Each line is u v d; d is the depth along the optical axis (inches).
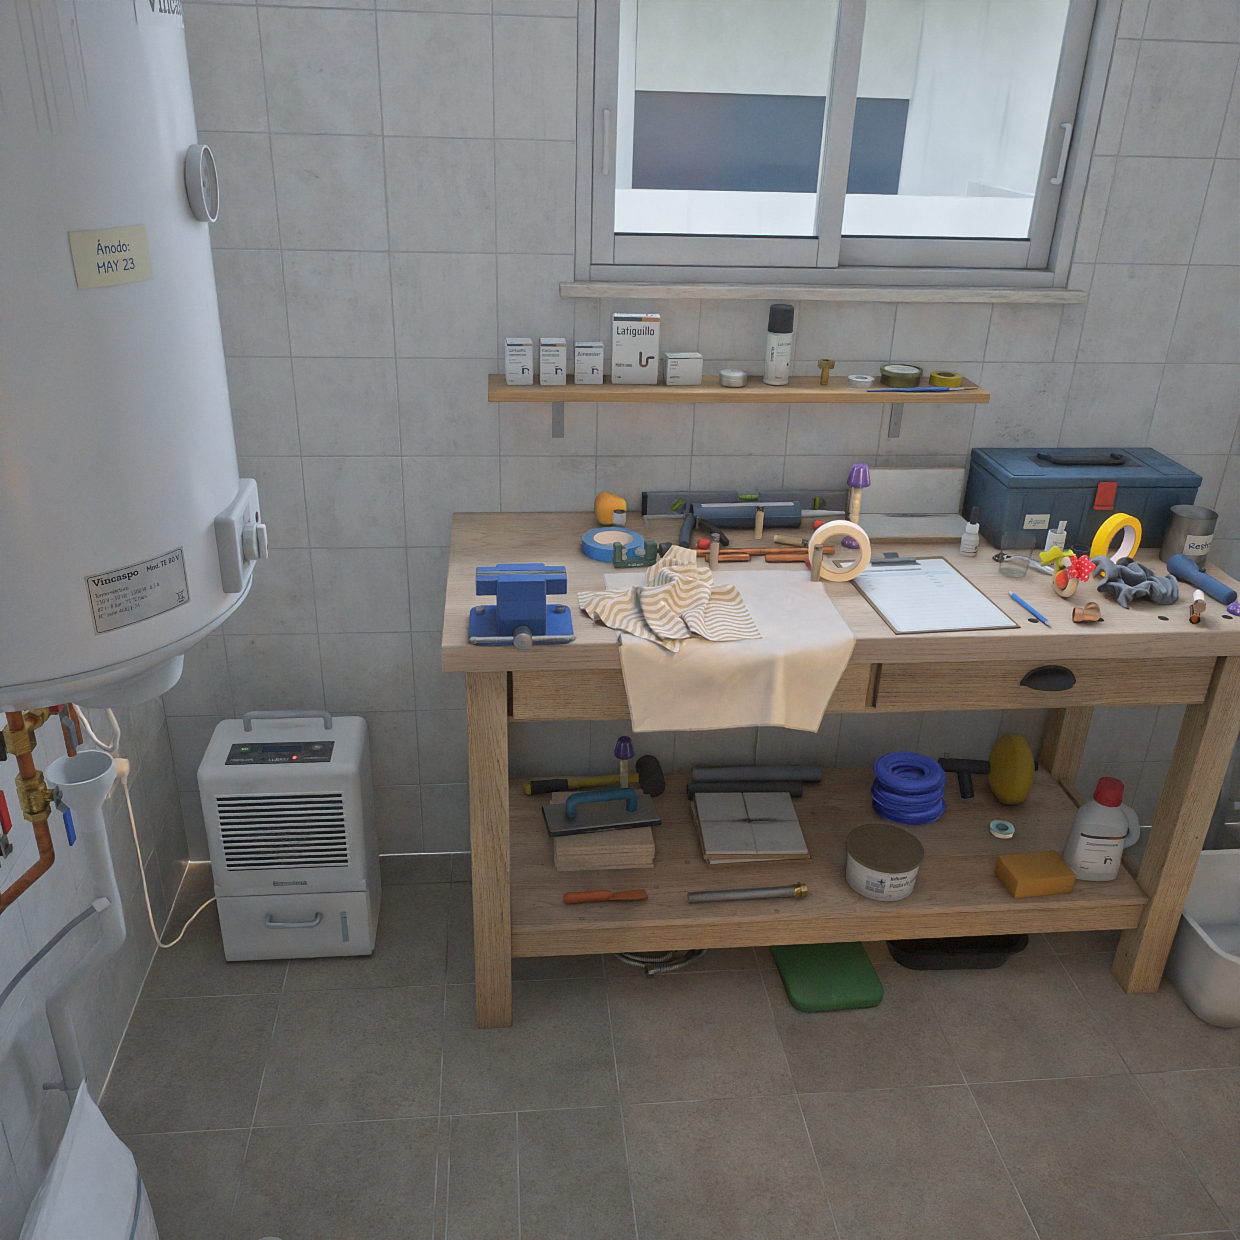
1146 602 81.25
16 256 35.67
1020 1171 78.73
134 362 39.64
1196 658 80.71
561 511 94.63
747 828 95.01
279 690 99.33
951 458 96.05
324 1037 87.68
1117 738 110.80
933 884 91.34
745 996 92.93
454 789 105.69
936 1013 91.87
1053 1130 81.91
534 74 80.01
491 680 75.29
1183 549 86.62
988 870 93.18
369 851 93.39
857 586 81.96
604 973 94.87
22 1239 57.13
